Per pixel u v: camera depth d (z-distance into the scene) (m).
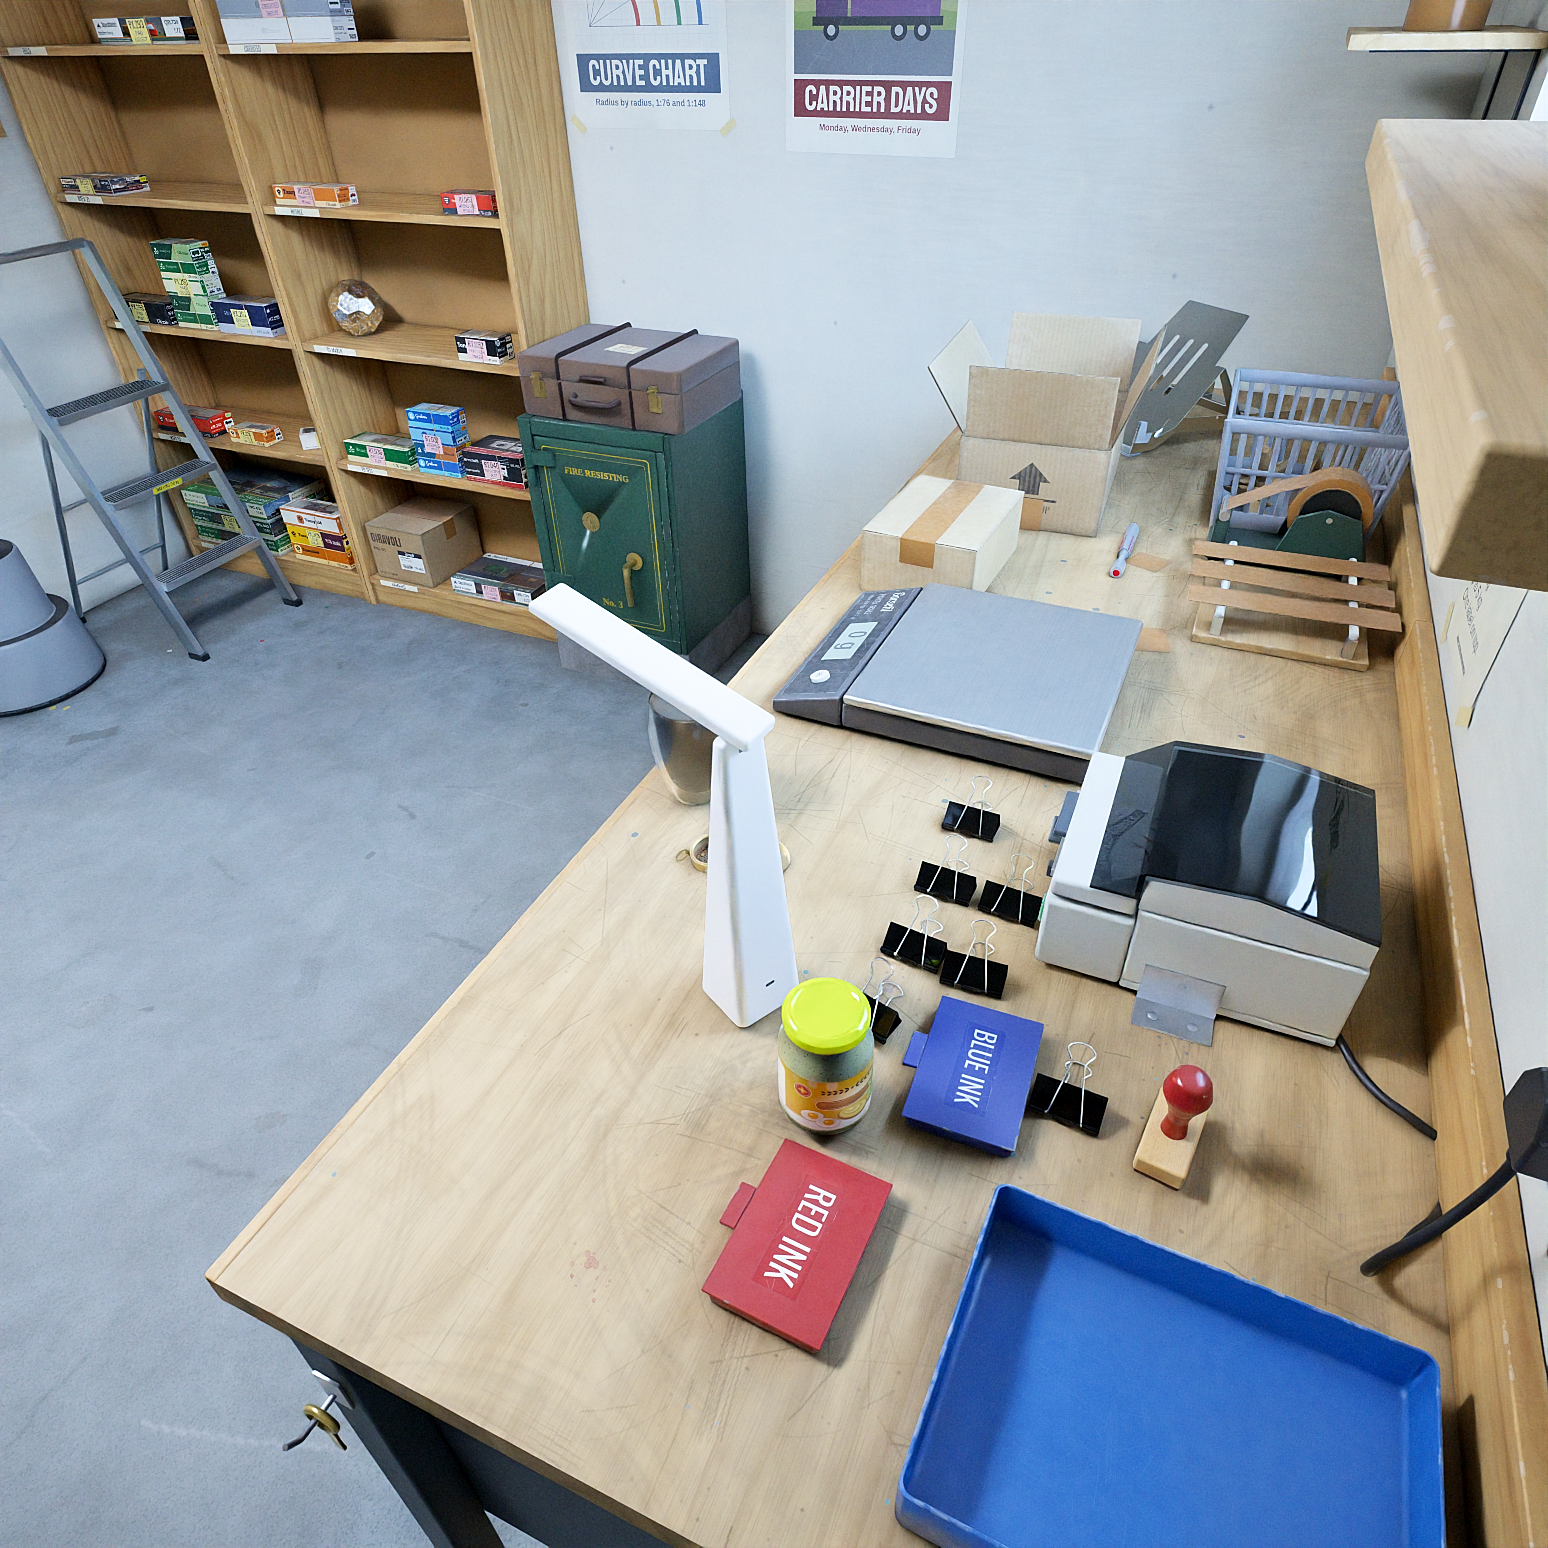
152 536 3.488
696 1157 0.711
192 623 3.255
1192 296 2.155
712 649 2.892
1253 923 0.734
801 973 0.844
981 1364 0.596
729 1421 0.577
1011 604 1.246
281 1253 0.661
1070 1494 0.544
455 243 2.786
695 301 2.609
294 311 2.792
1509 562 0.126
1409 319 0.202
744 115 2.309
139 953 2.104
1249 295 2.112
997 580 1.413
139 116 2.969
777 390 2.656
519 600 3.075
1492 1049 0.687
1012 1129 0.706
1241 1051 0.774
